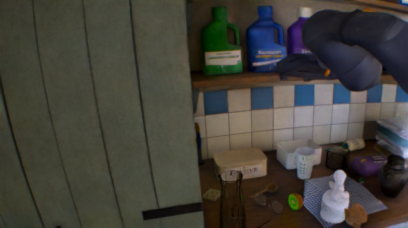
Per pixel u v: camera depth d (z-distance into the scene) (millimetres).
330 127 1503
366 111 1497
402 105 1513
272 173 1312
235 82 1077
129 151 742
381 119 1383
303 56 653
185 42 644
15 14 511
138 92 678
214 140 1415
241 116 1383
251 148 1360
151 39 625
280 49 1107
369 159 1268
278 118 1424
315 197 1142
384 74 1185
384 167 1082
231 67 1115
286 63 691
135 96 681
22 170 697
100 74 636
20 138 657
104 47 608
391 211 1038
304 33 533
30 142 669
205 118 1355
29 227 777
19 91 602
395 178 1042
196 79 1087
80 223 809
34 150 681
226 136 1417
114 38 604
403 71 360
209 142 1415
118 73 645
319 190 1178
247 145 1461
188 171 803
